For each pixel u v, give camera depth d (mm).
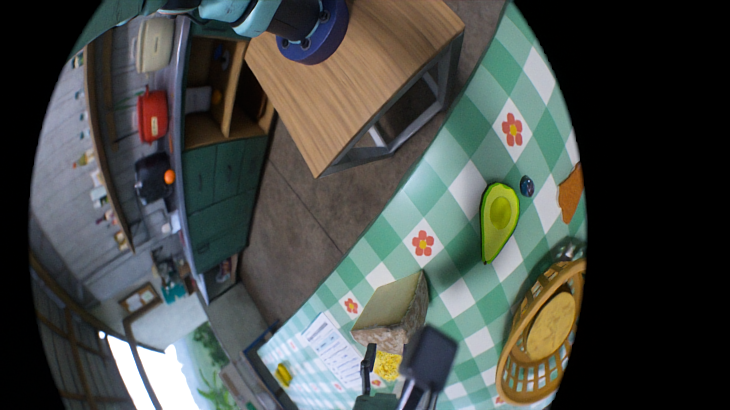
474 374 227
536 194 98
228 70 868
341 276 435
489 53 88
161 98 692
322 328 560
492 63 93
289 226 1714
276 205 1753
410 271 306
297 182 1465
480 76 118
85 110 336
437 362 56
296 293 2007
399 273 324
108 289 1240
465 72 448
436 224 248
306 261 1703
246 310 2968
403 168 877
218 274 2804
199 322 4397
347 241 1308
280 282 2177
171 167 1038
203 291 2333
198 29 456
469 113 155
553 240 75
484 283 200
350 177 1130
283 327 773
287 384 1054
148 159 891
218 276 2849
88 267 853
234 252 2219
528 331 111
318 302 531
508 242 155
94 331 1135
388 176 955
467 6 241
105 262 1086
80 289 931
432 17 128
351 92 279
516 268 146
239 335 2681
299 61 285
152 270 1773
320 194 1344
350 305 444
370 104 266
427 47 161
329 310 508
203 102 1080
